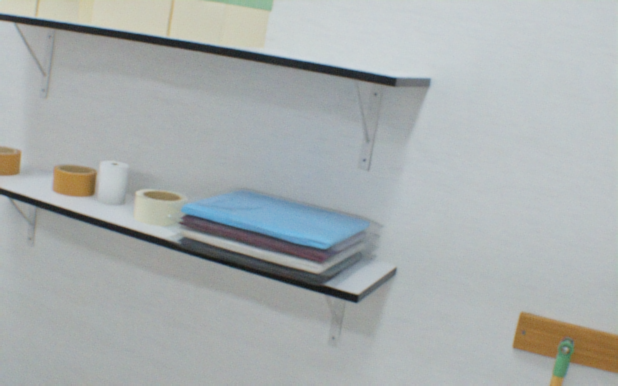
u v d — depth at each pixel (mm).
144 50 1703
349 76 1307
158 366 1778
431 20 1469
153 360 1781
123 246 1776
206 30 1412
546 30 1393
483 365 1500
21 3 1572
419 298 1534
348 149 1556
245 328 1682
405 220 1529
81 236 1819
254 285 1662
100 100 1759
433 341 1533
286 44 1580
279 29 1582
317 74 1563
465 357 1512
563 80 1392
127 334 1801
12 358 1956
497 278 1474
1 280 1937
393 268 1527
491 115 1447
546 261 1437
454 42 1458
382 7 1501
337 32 1539
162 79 1693
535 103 1415
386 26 1502
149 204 1533
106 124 1759
